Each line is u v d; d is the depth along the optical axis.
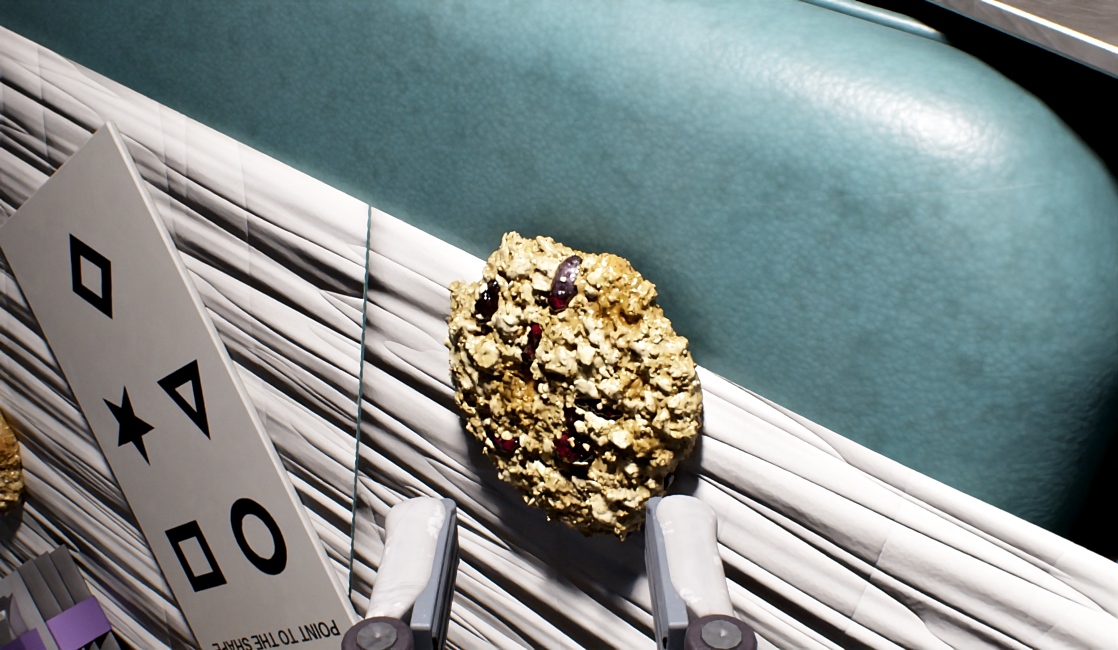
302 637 0.396
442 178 0.293
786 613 0.267
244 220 0.344
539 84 0.265
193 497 0.410
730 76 0.239
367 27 0.292
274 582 0.396
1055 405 0.221
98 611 0.488
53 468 0.480
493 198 0.284
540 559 0.313
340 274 0.325
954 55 0.229
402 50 0.287
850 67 0.230
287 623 0.399
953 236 0.218
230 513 0.398
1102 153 0.218
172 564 0.437
